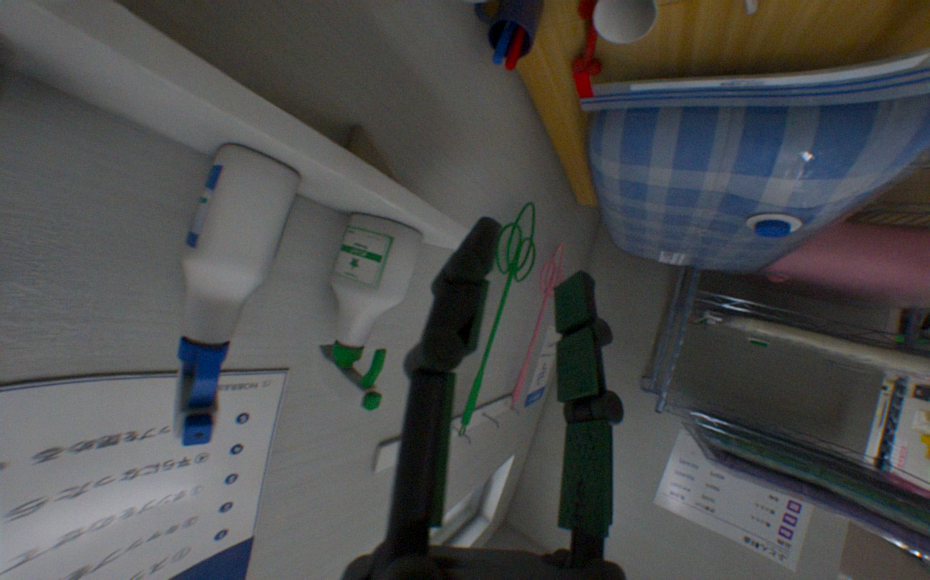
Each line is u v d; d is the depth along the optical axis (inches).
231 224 6.38
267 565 13.80
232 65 8.51
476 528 50.36
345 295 11.41
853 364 30.34
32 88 5.78
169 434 9.16
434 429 3.09
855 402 37.73
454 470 32.32
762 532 39.95
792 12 11.97
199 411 6.44
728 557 41.45
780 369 43.80
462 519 50.20
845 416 38.01
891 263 26.27
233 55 8.44
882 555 85.90
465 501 56.50
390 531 2.64
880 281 27.46
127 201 7.24
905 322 104.25
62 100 6.02
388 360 19.16
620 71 19.47
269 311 11.96
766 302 46.76
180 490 9.69
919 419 95.31
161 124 6.30
